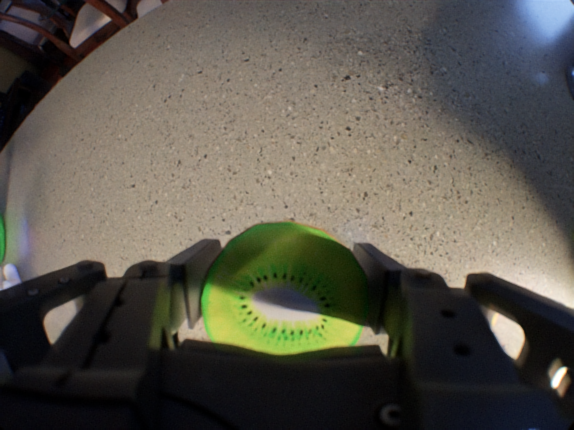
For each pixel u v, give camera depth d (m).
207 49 0.268
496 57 0.202
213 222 0.248
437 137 0.215
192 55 0.272
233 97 0.255
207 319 0.072
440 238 0.209
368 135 0.227
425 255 0.210
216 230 0.247
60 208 0.301
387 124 0.225
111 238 0.273
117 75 0.298
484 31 0.206
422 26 0.222
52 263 0.300
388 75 0.227
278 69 0.249
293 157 0.238
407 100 0.222
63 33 1.196
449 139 0.212
